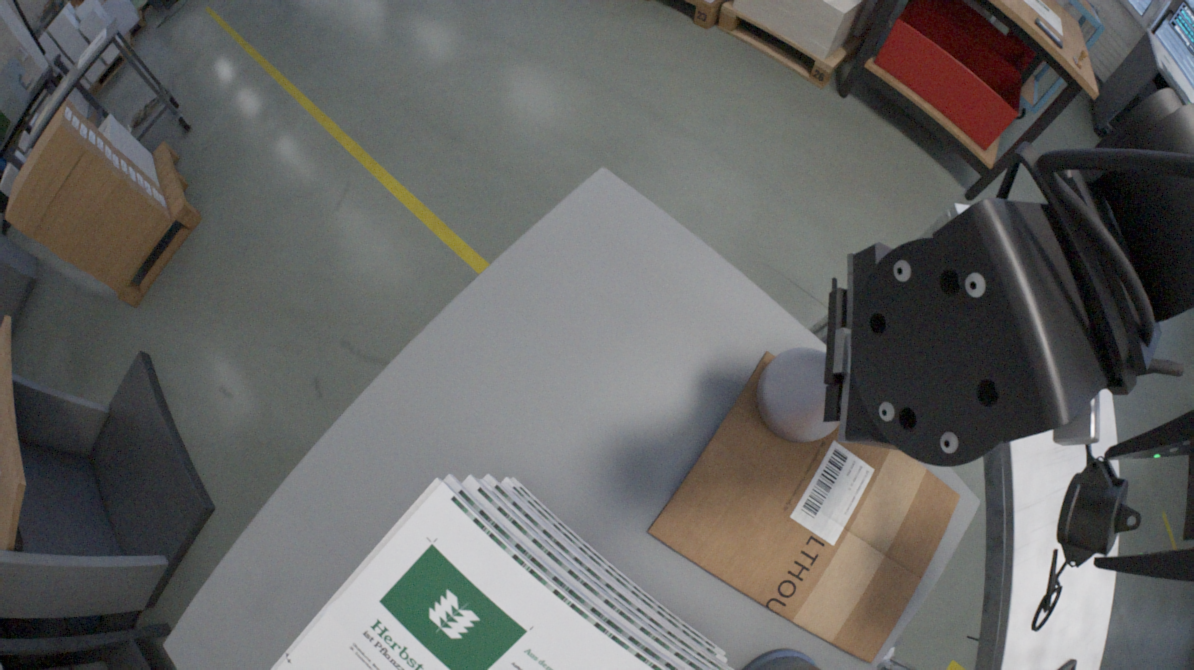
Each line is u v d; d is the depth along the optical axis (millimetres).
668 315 387
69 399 859
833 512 328
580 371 372
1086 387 65
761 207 1370
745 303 390
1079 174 78
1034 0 795
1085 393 64
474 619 174
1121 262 56
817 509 329
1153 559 76
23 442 631
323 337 1243
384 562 182
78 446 945
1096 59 1637
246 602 298
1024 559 312
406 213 1373
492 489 229
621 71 1568
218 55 1845
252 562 312
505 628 173
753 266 1305
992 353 78
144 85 1898
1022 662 267
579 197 424
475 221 1357
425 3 1788
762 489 336
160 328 1259
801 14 1350
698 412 361
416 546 185
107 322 1272
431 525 188
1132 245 69
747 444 348
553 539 244
